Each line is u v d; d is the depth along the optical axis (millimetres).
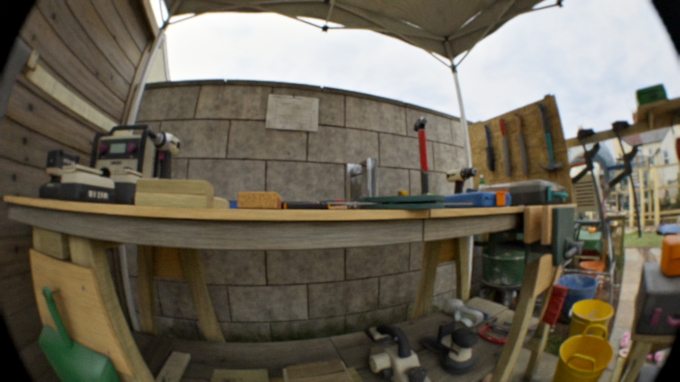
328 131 1297
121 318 215
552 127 720
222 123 1104
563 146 672
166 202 263
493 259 1341
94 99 536
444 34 1380
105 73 562
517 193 621
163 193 262
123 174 320
